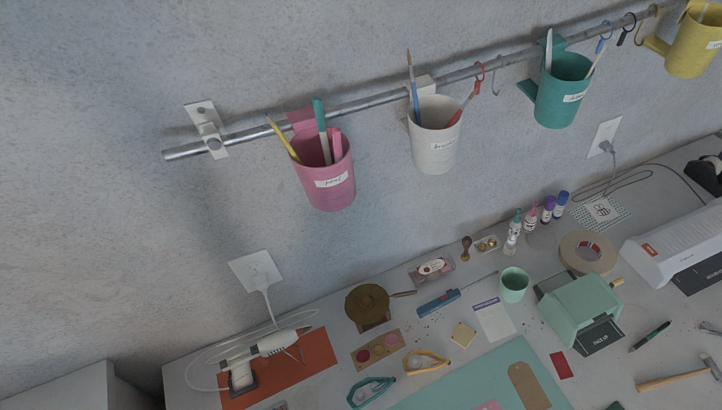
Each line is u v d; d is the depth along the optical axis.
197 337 0.950
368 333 1.003
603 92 1.004
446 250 1.148
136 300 0.798
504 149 0.979
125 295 0.779
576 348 0.967
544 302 0.997
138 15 0.507
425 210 1.003
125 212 0.666
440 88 0.767
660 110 1.182
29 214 0.612
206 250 0.786
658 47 0.916
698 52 0.830
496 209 1.150
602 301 0.958
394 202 0.930
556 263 1.126
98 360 0.865
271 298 0.971
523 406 0.908
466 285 1.083
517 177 1.087
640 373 0.957
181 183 0.671
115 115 0.567
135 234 0.700
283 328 1.008
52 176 0.589
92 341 0.823
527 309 1.044
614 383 0.943
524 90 0.832
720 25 0.849
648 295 1.073
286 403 0.911
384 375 0.945
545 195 1.221
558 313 0.955
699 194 1.277
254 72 0.601
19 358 0.779
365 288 1.015
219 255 0.808
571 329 0.929
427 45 0.694
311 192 0.626
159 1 0.506
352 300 0.996
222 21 0.544
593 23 0.835
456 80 0.693
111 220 0.666
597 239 1.147
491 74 0.801
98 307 0.773
